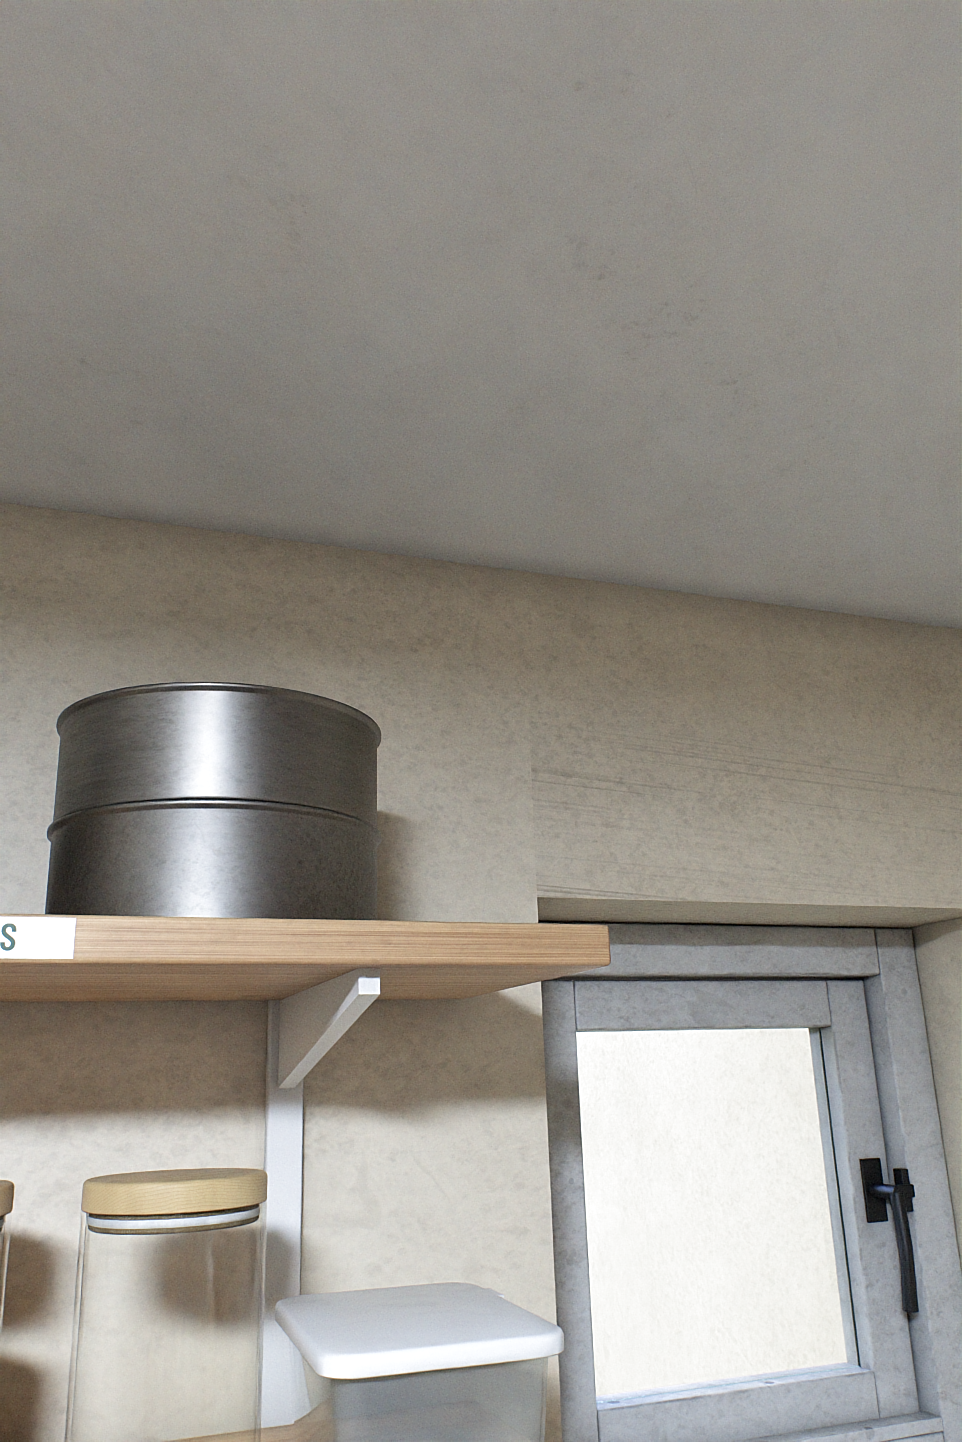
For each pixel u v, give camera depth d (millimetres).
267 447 816
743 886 1009
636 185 586
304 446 816
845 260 646
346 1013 645
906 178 587
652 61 515
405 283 653
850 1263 1123
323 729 676
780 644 1106
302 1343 615
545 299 670
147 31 493
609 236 621
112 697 657
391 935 607
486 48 506
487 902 920
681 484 885
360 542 964
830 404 785
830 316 693
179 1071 801
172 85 519
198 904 612
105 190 579
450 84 524
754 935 1148
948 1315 1096
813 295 674
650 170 577
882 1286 1108
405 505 904
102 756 649
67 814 659
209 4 481
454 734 955
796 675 1102
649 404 778
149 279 643
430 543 969
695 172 579
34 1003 782
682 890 986
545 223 611
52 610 868
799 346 721
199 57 506
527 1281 841
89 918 557
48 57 503
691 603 1083
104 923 559
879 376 755
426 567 994
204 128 543
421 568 992
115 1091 783
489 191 587
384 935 606
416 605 979
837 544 995
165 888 614
